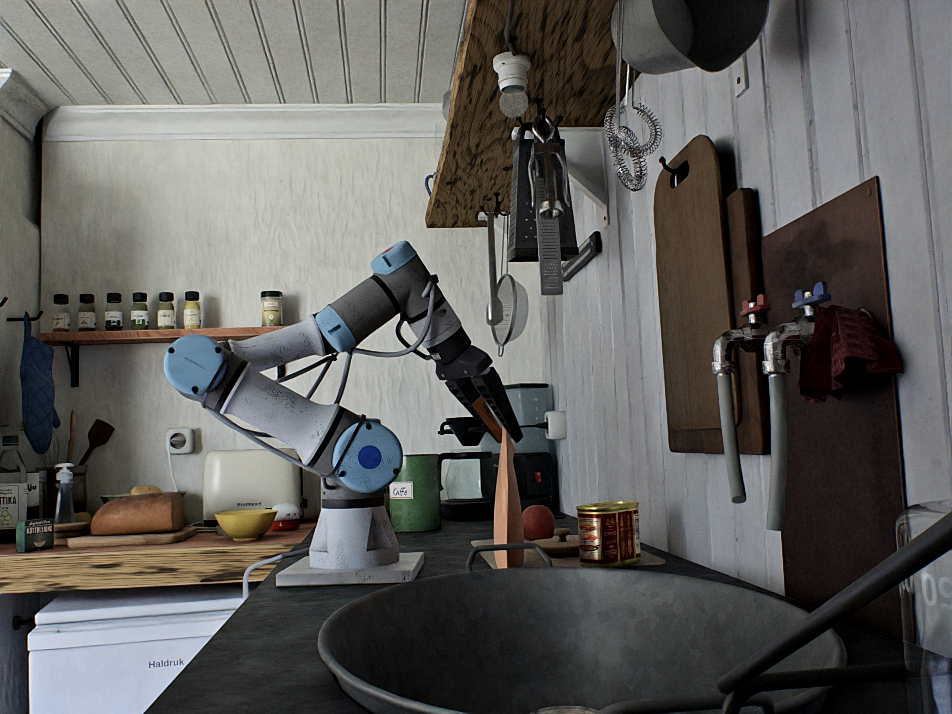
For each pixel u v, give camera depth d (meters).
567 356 2.054
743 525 1.064
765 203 0.976
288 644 0.821
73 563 1.656
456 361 1.188
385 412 2.329
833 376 0.729
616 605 1.032
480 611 1.062
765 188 0.975
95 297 2.283
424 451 2.329
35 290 2.248
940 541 0.127
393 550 1.231
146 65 2.043
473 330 2.374
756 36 0.833
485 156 1.803
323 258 2.353
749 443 0.994
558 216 1.439
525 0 1.164
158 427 2.267
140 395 2.270
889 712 0.551
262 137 2.360
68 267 2.284
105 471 2.243
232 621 0.941
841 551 0.827
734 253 1.015
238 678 0.704
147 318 2.220
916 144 0.698
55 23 1.821
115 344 2.277
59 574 1.651
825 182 0.844
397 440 1.115
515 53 1.308
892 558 0.139
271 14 1.829
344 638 0.833
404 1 1.800
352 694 0.639
